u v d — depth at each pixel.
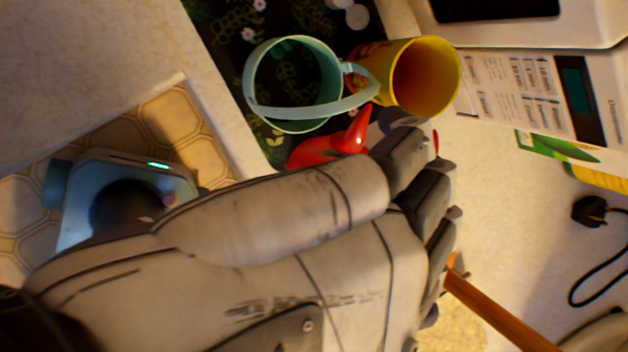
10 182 1.272
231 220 0.106
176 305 0.095
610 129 0.388
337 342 0.120
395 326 0.134
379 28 0.548
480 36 0.457
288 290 0.109
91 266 0.094
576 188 0.733
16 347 0.078
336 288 0.115
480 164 0.654
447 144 0.626
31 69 0.440
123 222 0.930
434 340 0.691
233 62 0.501
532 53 0.417
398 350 0.140
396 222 0.129
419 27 0.544
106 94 0.468
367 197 0.120
